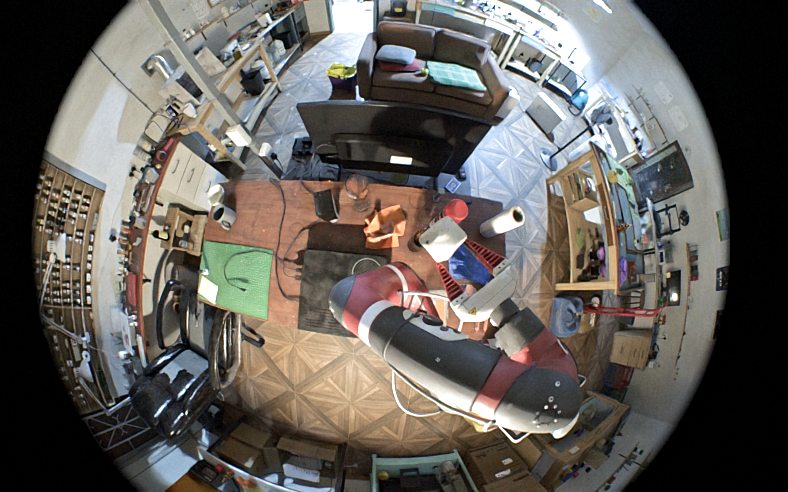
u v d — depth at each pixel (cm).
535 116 180.8
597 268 117.7
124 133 42.0
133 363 46.6
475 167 165.4
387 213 77.5
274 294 71.0
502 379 15.0
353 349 136.2
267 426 116.4
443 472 98.4
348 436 119.7
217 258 72.2
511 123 180.0
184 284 113.4
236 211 76.5
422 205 78.7
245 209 76.8
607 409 72.4
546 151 172.6
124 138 43.8
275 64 172.3
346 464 111.0
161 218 103.2
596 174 97.4
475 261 74.3
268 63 134.4
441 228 40.2
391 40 123.8
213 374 67.4
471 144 72.0
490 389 15.0
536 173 168.4
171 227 104.0
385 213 77.5
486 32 173.8
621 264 73.1
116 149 39.5
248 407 119.4
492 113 150.5
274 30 154.2
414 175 107.1
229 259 72.0
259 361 130.3
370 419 124.3
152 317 87.0
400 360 23.5
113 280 49.8
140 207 69.7
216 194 76.5
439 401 20.6
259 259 72.9
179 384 53.9
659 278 72.7
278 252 73.9
